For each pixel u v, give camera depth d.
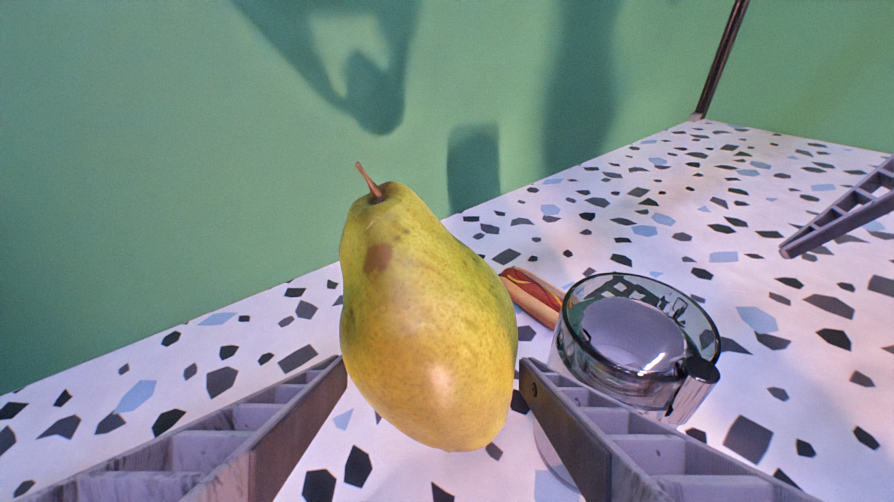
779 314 0.364
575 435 0.069
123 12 0.282
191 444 0.059
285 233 0.449
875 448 0.259
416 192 0.526
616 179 0.639
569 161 0.684
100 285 0.369
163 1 0.290
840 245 0.440
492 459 0.278
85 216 0.334
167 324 0.428
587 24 0.537
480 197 0.604
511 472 0.269
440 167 0.526
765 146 0.693
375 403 0.093
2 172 0.291
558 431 0.078
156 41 0.300
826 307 0.366
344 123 0.418
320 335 0.400
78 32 0.275
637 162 0.688
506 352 0.099
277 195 0.420
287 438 0.068
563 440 0.075
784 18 0.668
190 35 0.309
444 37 0.430
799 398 0.293
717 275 0.418
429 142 0.494
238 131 0.365
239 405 0.072
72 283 0.356
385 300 0.091
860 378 0.302
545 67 0.536
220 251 0.417
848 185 0.550
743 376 0.314
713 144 0.723
